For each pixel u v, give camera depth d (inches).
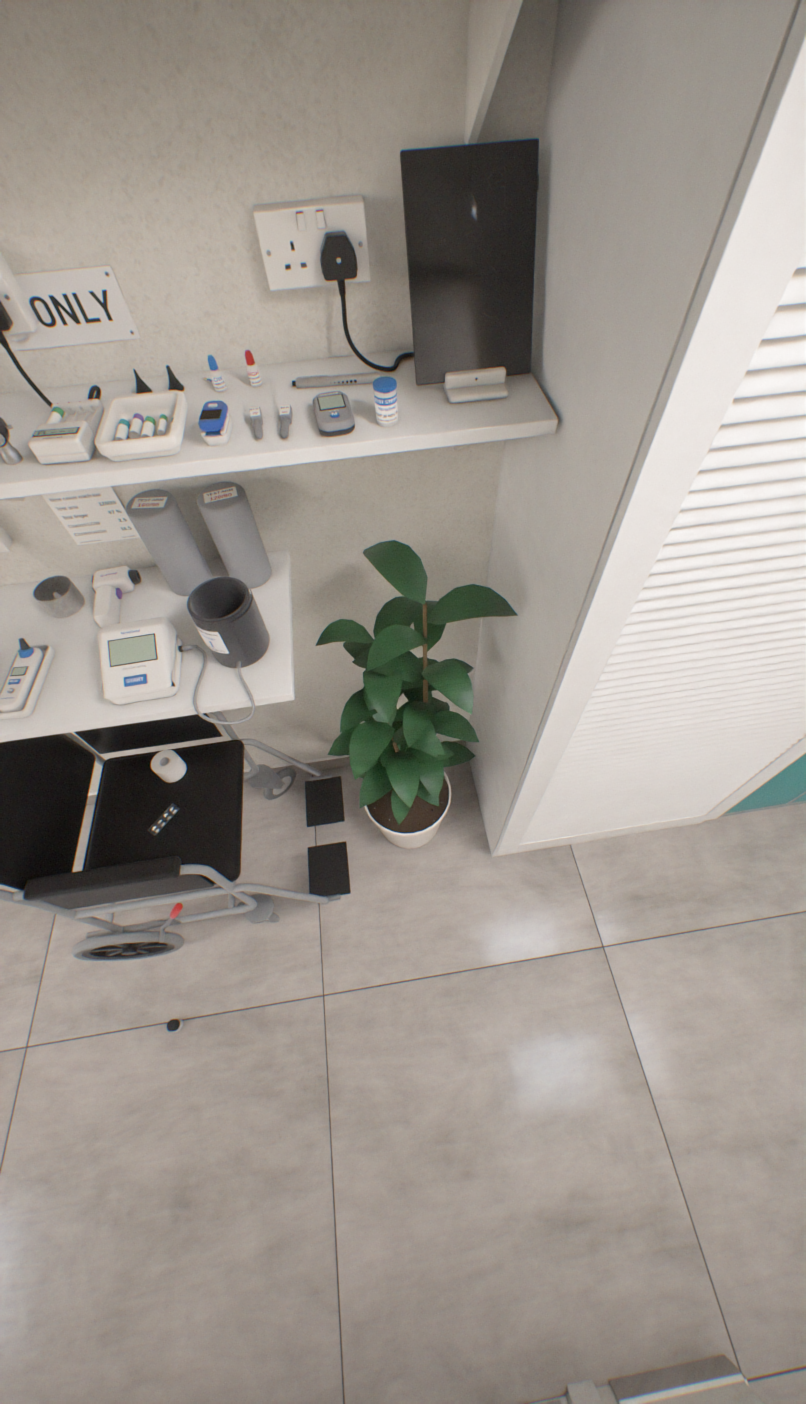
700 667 37.21
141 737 59.81
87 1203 55.29
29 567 43.42
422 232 26.36
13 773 47.99
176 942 63.14
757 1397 43.01
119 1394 48.03
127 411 29.81
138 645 36.56
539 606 37.51
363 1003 64.55
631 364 21.49
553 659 36.16
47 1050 62.96
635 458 22.39
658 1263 51.46
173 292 29.62
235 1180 55.90
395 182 27.19
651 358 20.08
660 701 40.59
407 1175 55.65
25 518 39.72
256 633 37.06
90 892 48.38
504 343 29.39
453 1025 62.96
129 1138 58.14
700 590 29.55
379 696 43.34
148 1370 48.77
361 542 46.42
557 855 73.73
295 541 45.26
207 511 36.83
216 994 65.63
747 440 21.70
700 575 28.52
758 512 25.20
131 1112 59.40
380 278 30.52
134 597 43.13
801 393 20.59
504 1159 56.10
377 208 27.93
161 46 22.50
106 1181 56.21
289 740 73.69
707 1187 54.35
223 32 22.44
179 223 27.26
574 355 26.44
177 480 39.01
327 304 31.20
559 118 24.49
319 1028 63.26
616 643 32.72
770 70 13.35
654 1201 53.90
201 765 60.11
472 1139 57.10
